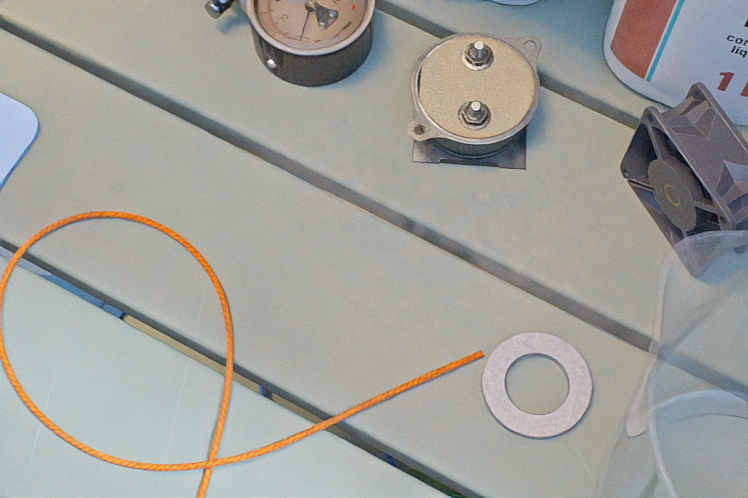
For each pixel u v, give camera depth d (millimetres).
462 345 522
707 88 535
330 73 557
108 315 526
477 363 519
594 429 509
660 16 507
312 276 533
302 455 505
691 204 502
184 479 501
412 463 513
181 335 526
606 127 560
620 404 513
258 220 542
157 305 528
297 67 551
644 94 560
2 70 569
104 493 498
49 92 565
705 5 486
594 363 520
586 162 554
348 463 503
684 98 549
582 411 508
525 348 517
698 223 509
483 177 551
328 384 516
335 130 559
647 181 535
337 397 514
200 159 553
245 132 559
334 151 555
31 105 562
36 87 566
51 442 506
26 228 540
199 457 504
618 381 517
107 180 549
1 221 541
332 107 563
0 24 593
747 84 524
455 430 509
